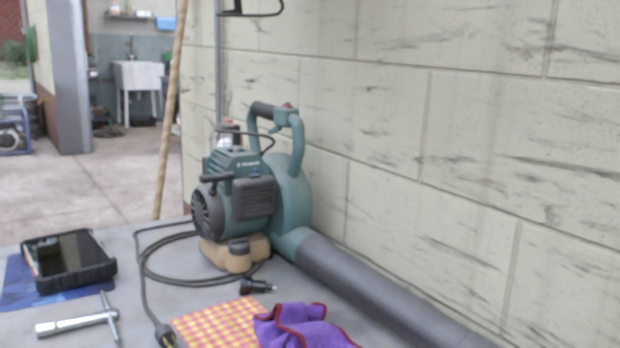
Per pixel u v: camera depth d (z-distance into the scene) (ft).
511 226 2.353
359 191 3.292
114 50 21.648
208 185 3.261
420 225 2.857
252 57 4.317
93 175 14.074
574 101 2.032
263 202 3.244
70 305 2.800
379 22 2.935
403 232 2.984
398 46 2.829
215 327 2.646
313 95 3.605
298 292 3.061
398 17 2.801
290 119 3.237
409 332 2.416
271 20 3.972
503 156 2.343
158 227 3.960
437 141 2.672
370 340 2.600
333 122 3.441
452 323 2.322
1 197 11.918
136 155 16.588
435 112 2.659
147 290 3.002
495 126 2.359
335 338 2.486
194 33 5.357
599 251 2.022
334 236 3.601
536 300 2.290
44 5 15.102
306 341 2.329
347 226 3.453
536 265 2.268
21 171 14.141
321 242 3.141
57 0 14.940
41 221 10.552
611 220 1.967
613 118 1.915
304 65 3.655
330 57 3.378
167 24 22.281
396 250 3.056
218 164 3.334
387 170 3.036
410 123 2.824
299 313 2.562
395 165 2.971
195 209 3.323
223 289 3.055
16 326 2.581
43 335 2.477
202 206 3.226
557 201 2.146
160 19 22.051
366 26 3.035
